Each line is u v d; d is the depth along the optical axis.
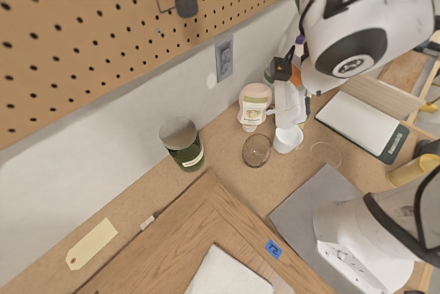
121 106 0.318
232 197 0.413
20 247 0.343
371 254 0.299
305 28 0.254
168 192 0.474
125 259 0.347
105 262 0.391
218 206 0.402
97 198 0.420
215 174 0.503
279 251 0.356
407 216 0.223
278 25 0.553
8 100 0.188
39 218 0.334
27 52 0.177
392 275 0.306
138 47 0.255
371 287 0.356
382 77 0.792
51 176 0.300
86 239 0.413
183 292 0.325
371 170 0.513
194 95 0.455
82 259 0.393
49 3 0.168
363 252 0.310
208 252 0.351
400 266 0.303
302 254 0.393
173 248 0.362
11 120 0.200
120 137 0.359
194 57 0.376
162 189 0.479
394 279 0.308
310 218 0.433
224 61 0.453
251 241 0.365
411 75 0.801
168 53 0.298
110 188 0.433
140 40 0.251
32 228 0.337
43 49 0.184
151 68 0.291
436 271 0.864
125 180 0.458
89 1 0.188
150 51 0.272
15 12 0.157
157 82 0.344
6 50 0.166
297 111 0.371
